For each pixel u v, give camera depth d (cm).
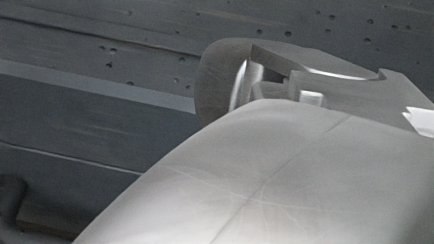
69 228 65.4
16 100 56.3
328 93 16.8
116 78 54.3
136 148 57.3
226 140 12.6
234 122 13.3
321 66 19.3
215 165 11.9
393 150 12.8
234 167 11.8
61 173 60.8
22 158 60.5
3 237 59.7
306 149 12.4
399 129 13.7
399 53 56.3
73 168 60.1
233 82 21.0
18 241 59.6
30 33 55.7
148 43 55.5
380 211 11.2
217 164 11.9
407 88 18.4
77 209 63.5
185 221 10.8
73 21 56.1
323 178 11.7
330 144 12.7
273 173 11.7
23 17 56.1
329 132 13.1
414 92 18.2
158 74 54.6
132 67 54.8
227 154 12.2
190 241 10.5
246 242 10.4
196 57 55.4
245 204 11.0
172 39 55.7
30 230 60.1
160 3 57.4
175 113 54.2
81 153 58.8
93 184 61.0
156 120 55.0
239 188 11.3
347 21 57.4
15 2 56.9
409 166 12.4
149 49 55.5
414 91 18.3
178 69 54.9
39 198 63.4
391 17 57.8
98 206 62.7
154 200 11.2
